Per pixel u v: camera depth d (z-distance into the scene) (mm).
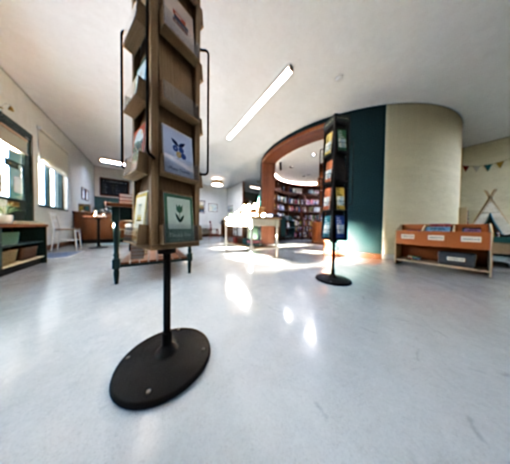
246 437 463
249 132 4203
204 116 3620
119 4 1803
